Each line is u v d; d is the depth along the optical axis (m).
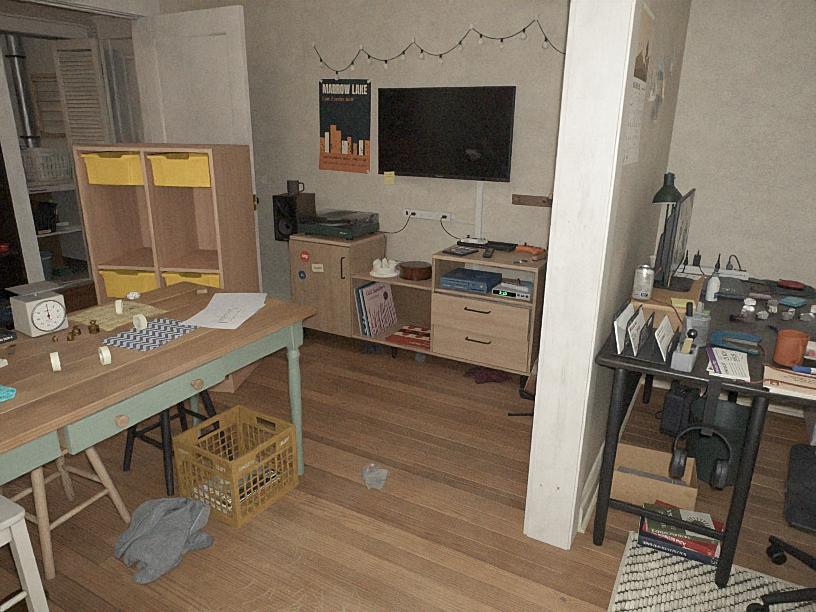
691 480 2.358
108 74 4.869
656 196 2.490
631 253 2.310
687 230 2.383
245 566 1.947
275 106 4.133
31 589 1.564
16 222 2.889
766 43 2.671
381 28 3.580
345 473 2.464
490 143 3.345
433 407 3.039
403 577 1.908
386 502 2.281
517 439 2.744
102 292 3.096
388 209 3.902
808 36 2.591
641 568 1.955
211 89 3.482
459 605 1.801
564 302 1.800
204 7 4.062
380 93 3.604
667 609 1.798
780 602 1.713
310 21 3.811
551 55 3.140
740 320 2.170
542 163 3.317
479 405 3.065
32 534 2.084
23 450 1.394
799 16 2.588
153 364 1.725
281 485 2.378
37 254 3.314
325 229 3.659
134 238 3.369
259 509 2.203
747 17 2.680
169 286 2.520
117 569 1.928
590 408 1.932
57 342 1.884
